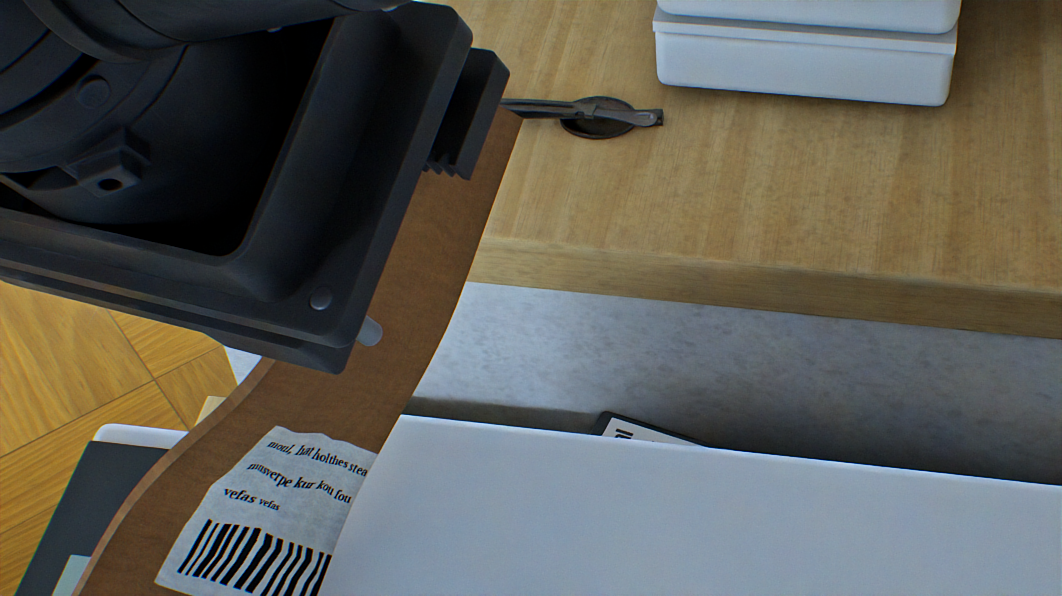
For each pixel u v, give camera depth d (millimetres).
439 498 437
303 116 294
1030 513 428
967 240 616
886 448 693
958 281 603
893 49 637
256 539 406
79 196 292
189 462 386
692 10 639
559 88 680
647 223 627
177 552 394
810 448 702
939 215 625
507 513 433
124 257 308
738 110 668
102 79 268
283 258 297
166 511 390
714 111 668
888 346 643
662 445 447
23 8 252
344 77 302
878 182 638
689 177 643
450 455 447
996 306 609
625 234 623
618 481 439
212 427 381
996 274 604
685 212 630
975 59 685
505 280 642
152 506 387
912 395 664
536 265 632
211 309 309
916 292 610
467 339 682
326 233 306
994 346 633
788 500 433
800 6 629
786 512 431
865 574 418
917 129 657
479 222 423
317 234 305
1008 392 653
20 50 256
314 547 416
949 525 427
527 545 427
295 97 314
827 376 663
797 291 620
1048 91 670
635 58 692
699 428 703
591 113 655
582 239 622
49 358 1601
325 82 298
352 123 308
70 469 1511
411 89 311
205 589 397
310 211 301
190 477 389
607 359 677
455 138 325
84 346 1610
